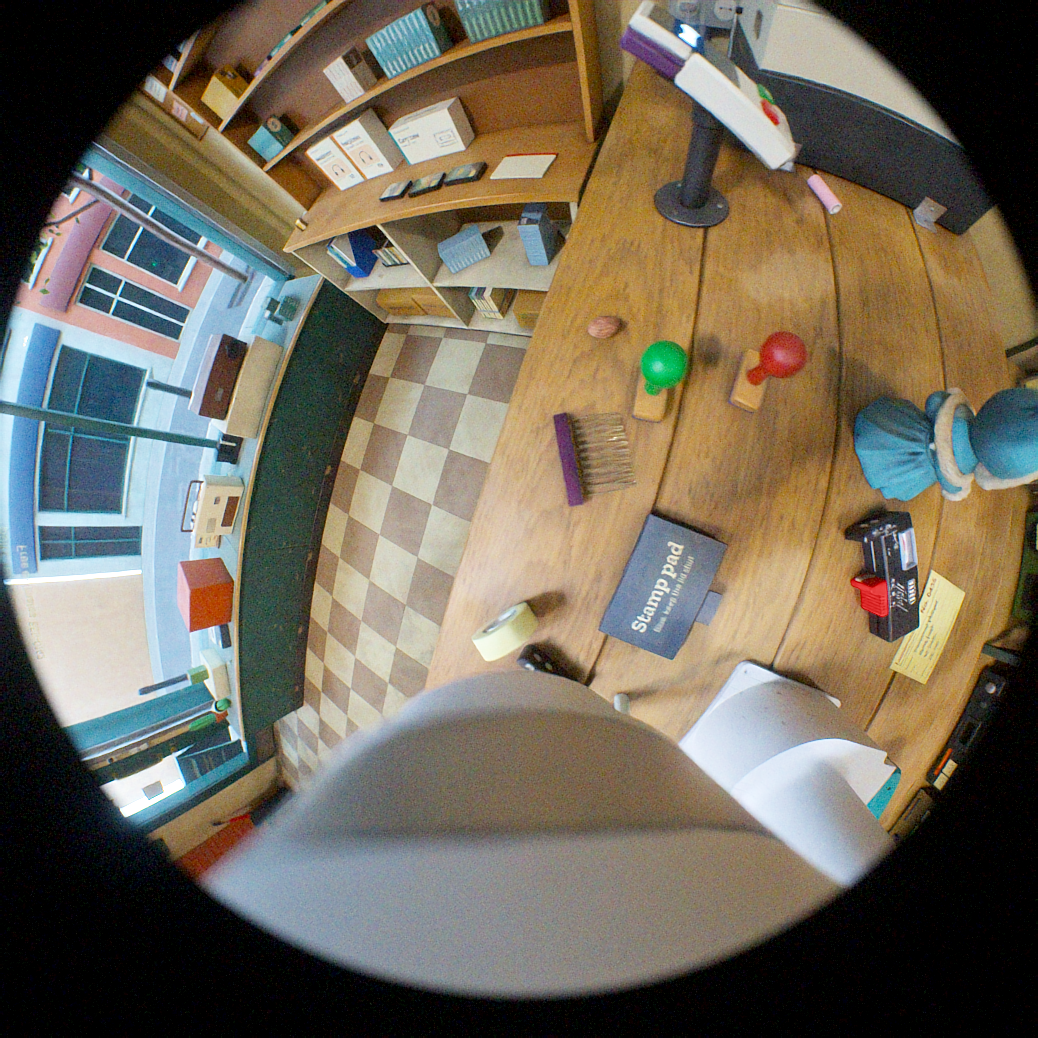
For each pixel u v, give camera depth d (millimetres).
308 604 1512
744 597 179
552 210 825
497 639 178
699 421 208
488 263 916
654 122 256
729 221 215
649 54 91
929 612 112
